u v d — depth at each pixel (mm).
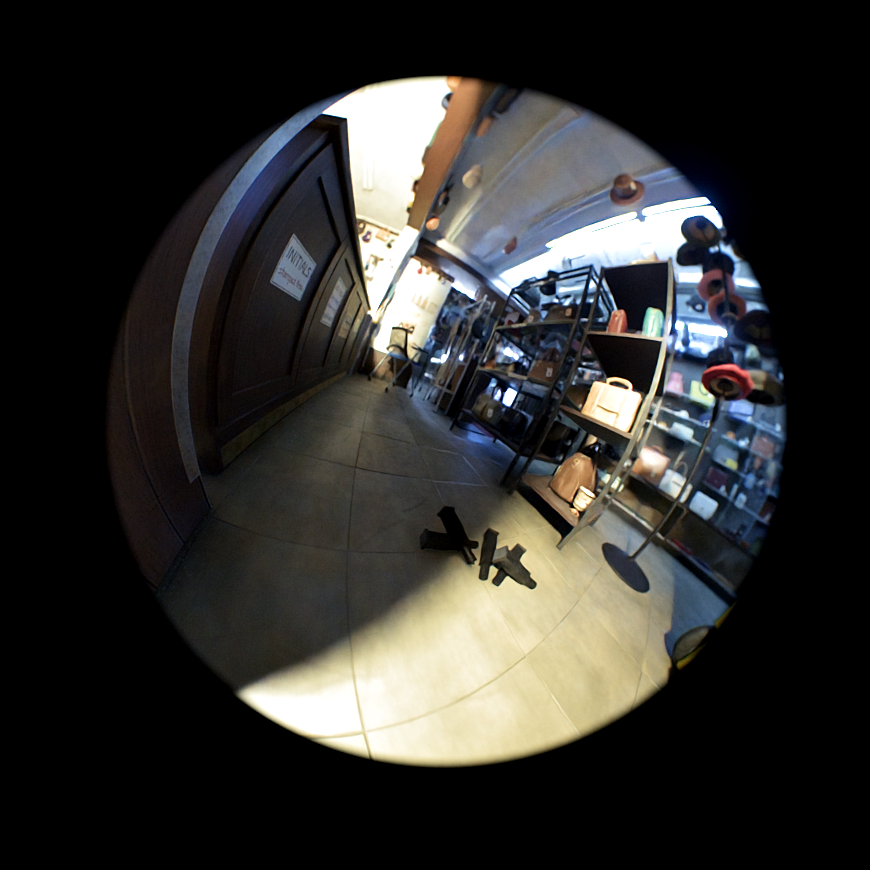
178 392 80
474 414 1488
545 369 926
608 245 919
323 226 280
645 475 1055
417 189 882
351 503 427
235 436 280
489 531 494
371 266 2281
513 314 3492
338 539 306
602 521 931
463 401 1587
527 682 96
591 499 552
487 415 1304
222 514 166
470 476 915
